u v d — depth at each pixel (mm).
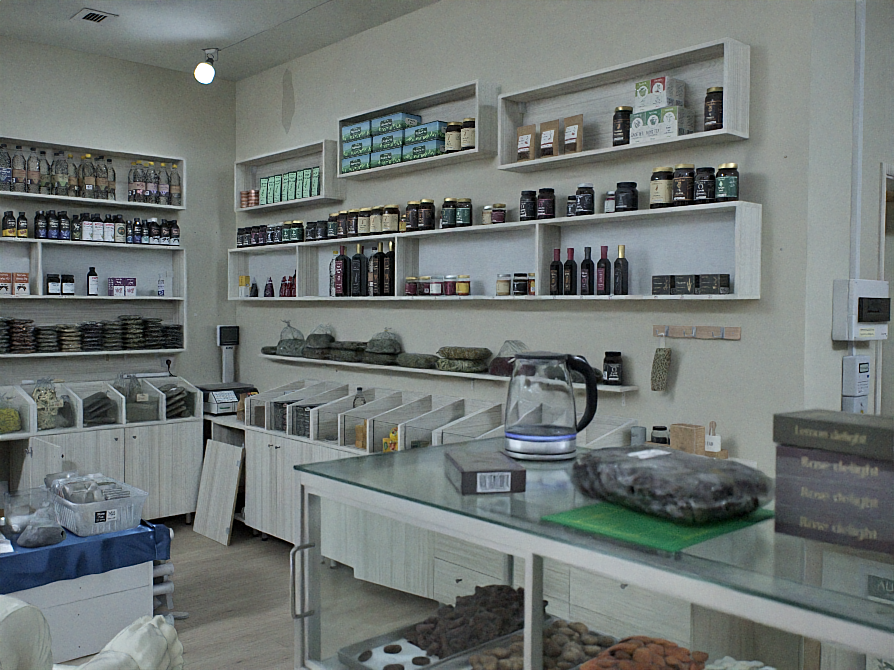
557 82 3820
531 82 4161
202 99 6192
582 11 3918
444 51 4628
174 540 5462
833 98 3270
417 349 4847
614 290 3635
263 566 4931
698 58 3417
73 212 5609
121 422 5436
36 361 5466
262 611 4209
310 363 5679
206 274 6255
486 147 4253
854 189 3391
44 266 5490
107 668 2192
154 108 5954
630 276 3739
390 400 4868
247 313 6300
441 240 4664
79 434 5242
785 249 3220
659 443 3521
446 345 4662
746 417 3352
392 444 4424
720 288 3262
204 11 4835
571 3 3966
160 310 6010
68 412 5260
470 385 4526
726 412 3416
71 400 5344
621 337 3791
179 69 6035
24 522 3827
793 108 3186
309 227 5381
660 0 3607
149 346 5786
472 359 4428
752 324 3325
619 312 3796
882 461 1064
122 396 5437
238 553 5186
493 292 4373
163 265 6025
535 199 4003
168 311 6049
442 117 4639
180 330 5989
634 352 3741
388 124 4745
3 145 5164
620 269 3606
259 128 6118
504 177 4310
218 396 5870
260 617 4128
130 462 5462
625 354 3777
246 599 4378
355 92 5243
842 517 1099
